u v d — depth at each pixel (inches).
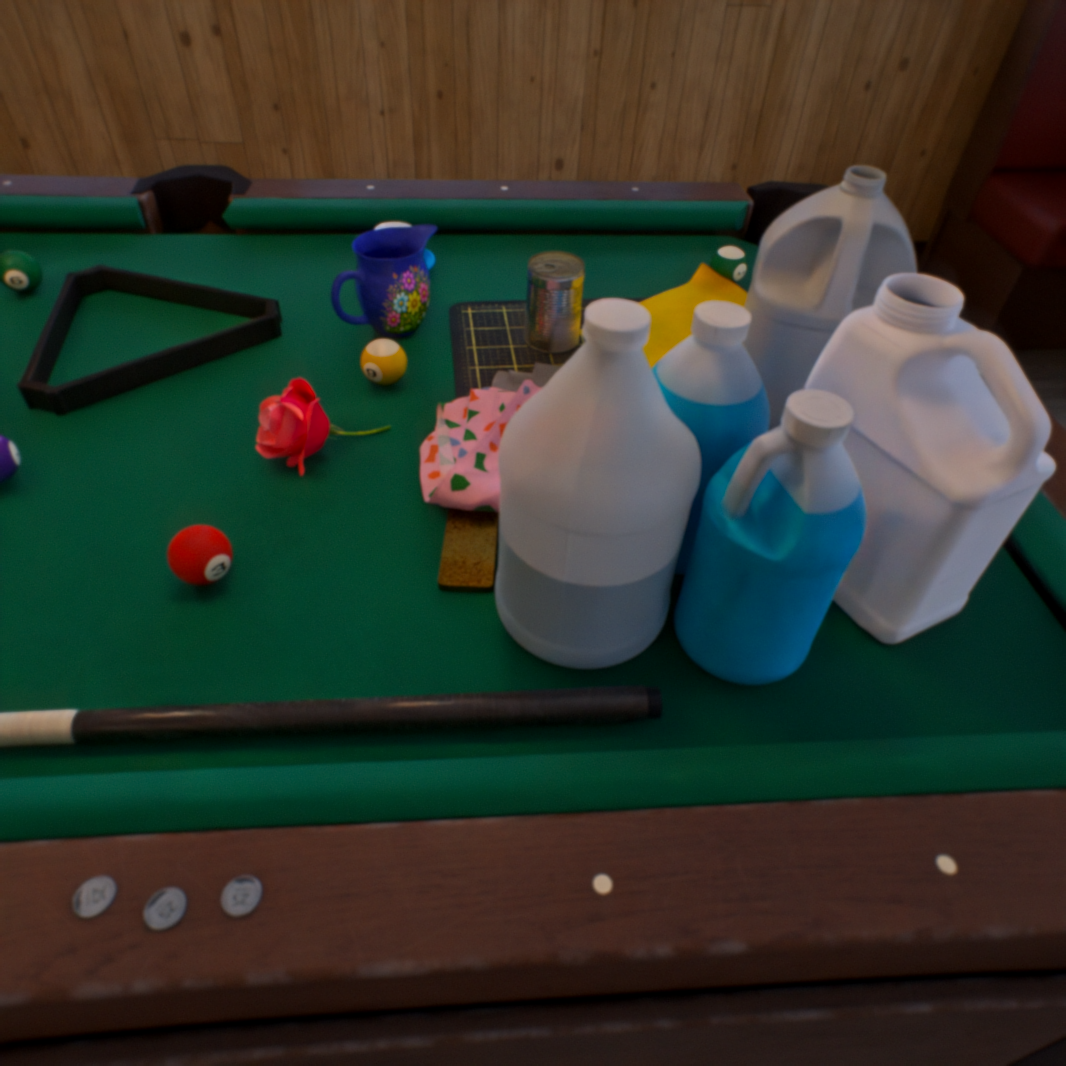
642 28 94.84
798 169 107.96
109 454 34.09
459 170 104.99
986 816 21.31
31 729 23.33
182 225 54.31
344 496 32.59
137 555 29.78
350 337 41.80
